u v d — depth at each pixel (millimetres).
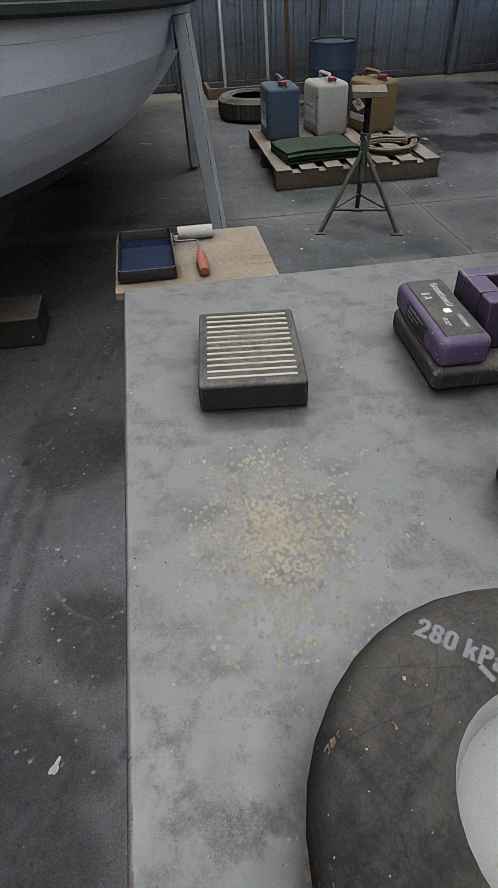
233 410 600
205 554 461
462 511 487
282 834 316
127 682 385
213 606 425
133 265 1563
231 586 438
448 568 444
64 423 2039
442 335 583
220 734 357
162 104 5935
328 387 625
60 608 1472
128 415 599
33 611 1468
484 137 4638
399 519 482
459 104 5529
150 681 384
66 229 3422
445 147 4460
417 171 3903
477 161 4169
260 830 318
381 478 519
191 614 421
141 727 361
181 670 389
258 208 3587
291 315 682
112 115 2068
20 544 1634
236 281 824
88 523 1685
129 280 1494
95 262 3057
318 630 408
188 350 690
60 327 2550
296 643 400
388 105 4287
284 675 384
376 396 611
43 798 1146
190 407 606
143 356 683
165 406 609
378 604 422
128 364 671
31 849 1082
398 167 3865
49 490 1792
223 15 6070
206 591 435
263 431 573
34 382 2236
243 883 300
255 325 665
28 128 1642
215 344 638
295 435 567
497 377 608
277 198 3713
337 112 4277
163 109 5759
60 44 1558
